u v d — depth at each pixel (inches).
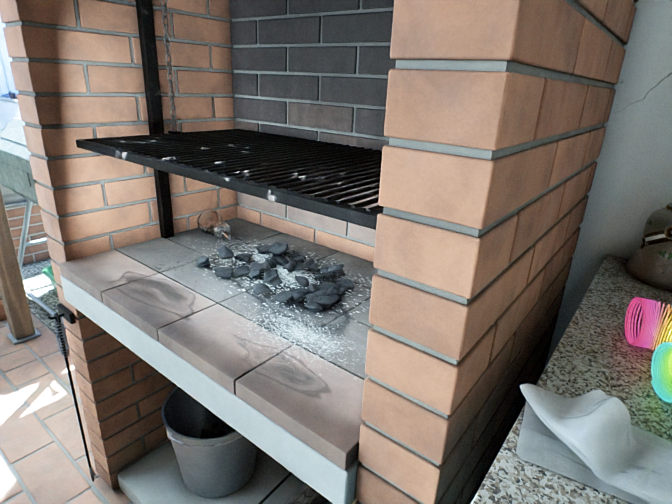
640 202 32.61
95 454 52.38
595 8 19.70
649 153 31.50
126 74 41.08
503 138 13.93
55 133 37.63
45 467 54.79
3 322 85.79
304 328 31.69
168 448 55.66
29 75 35.16
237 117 51.67
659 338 22.94
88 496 51.37
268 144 39.17
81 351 45.25
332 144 42.07
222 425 53.32
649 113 30.89
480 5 12.87
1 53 250.08
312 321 32.78
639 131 31.53
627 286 29.09
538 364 36.15
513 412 31.66
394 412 19.40
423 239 16.17
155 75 42.34
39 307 91.58
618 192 33.33
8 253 74.73
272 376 26.48
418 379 18.05
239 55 48.77
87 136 39.75
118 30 39.53
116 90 40.74
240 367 27.16
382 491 21.29
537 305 27.96
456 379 16.92
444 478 19.54
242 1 46.40
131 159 32.57
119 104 41.28
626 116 31.78
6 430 60.09
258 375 26.51
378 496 21.58
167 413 49.31
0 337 80.76
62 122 37.84
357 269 42.35
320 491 23.24
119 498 51.35
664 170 31.20
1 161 84.30
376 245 17.61
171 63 41.76
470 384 18.86
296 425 23.16
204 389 28.50
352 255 45.74
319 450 22.46
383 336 18.69
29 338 80.37
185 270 40.31
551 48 15.68
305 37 42.50
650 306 21.17
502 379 24.85
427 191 15.55
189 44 45.33
